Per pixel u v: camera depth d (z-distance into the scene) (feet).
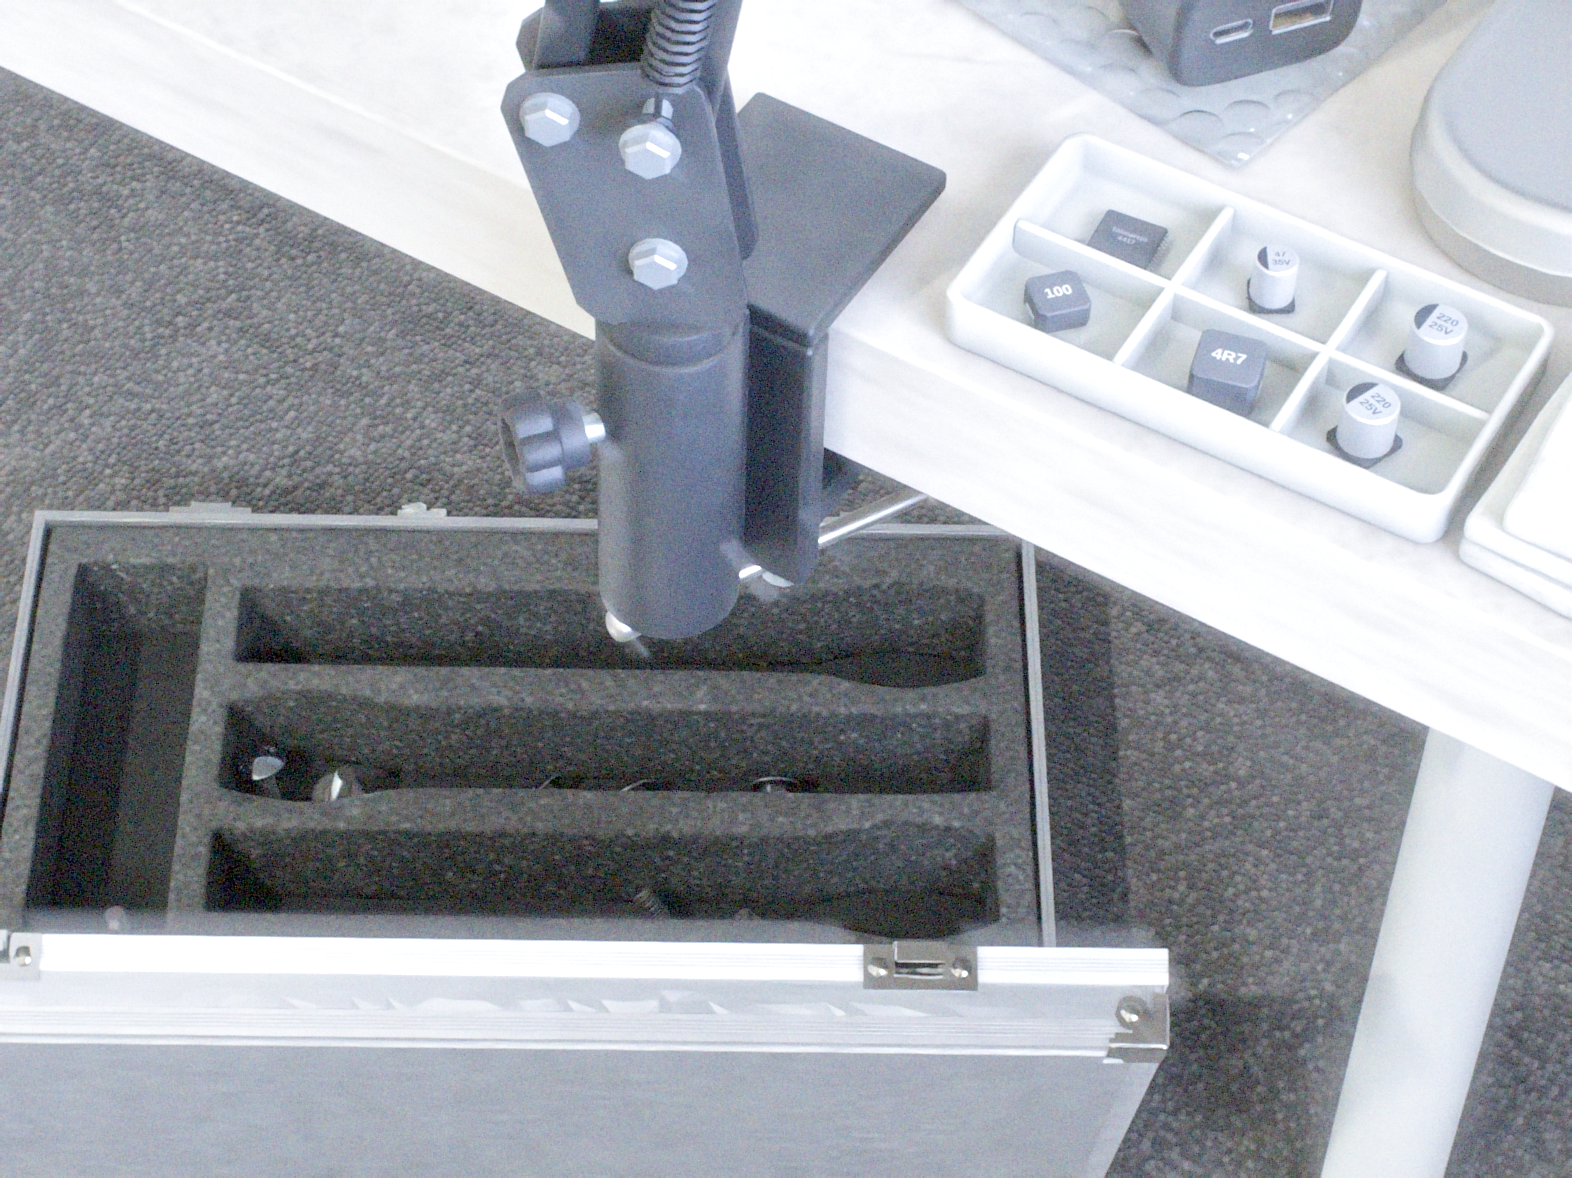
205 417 5.533
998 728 4.969
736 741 5.034
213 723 4.948
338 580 5.107
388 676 5.004
